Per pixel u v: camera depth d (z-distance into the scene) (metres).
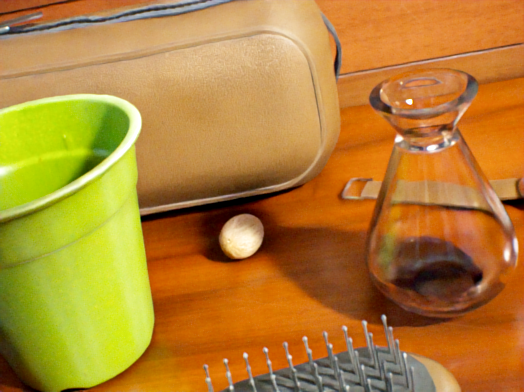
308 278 0.422
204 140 0.457
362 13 0.559
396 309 0.387
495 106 0.544
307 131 0.461
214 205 0.506
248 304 0.413
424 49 0.570
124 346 0.379
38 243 0.323
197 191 0.477
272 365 0.371
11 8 0.565
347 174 0.506
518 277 0.389
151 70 0.441
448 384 0.317
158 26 0.450
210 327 0.404
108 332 0.368
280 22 0.439
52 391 0.381
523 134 0.505
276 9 0.441
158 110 0.448
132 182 0.356
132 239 0.366
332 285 0.413
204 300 0.424
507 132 0.511
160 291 0.438
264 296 0.416
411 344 0.365
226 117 0.451
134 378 0.382
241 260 0.448
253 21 0.441
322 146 0.471
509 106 0.540
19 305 0.343
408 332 0.372
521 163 0.476
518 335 0.356
